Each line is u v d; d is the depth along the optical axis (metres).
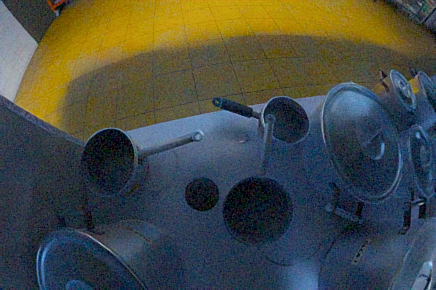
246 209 0.427
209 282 0.368
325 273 0.336
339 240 0.371
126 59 0.816
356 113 0.362
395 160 0.328
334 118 0.361
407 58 0.984
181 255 0.376
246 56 0.812
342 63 0.836
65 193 0.342
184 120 0.504
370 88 0.789
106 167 0.455
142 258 0.228
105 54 0.841
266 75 0.776
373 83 0.805
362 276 0.215
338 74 0.803
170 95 0.737
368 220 0.358
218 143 0.484
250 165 0.466
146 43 0.852
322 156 0.358
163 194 0.440
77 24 1.012
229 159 0.470
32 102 0.757
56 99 0.751
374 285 0.170
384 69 0.864
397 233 0.210
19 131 0.214
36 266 0.151
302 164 0.466
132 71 0.786
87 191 0.434
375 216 0.407
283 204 0.395
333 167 0.319
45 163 0.290
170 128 0.496
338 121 0.357
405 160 0.339
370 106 0.375
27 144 0.237
